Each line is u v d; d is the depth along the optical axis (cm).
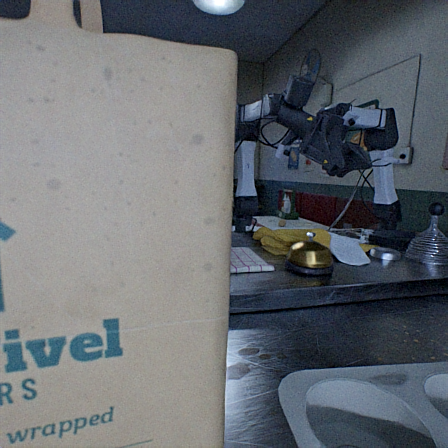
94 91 11.4
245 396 26.1
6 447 12.7
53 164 11.4
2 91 10.5
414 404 20.2
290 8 324.1
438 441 17.4
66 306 12.5
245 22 356.9
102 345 13.2
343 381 22.4
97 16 23.2
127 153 12.2
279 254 60.4
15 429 12.7
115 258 12.8
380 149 99.4
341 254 60.7
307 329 38.0
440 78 192.2
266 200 486.2
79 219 12.0
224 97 12.9
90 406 13.6
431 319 41.6
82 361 13.1
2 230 11.2
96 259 12.5
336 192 303.1
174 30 381.8
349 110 85.1
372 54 250.1
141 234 12.9
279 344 34.4
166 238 13.3
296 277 47.7
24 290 11.8
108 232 12.5
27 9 340.0
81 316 12.7
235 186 480.0
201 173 13.2
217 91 12.7
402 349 34.0
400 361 31.7
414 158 212.1
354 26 271.4
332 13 303.4
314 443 17.0
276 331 37.3
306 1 310.2
